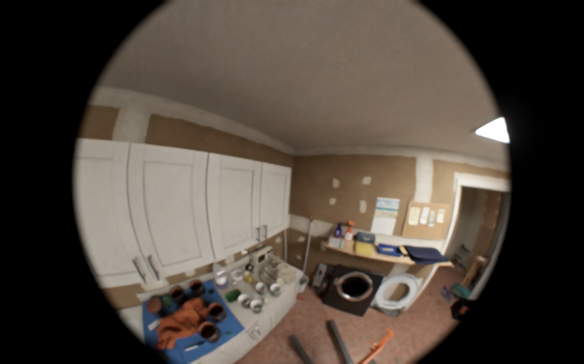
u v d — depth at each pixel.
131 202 0.132
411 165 0.744
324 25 0.113
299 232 1.573
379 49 0.131
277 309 0.601
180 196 0.327
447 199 0.434
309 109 0.626
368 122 0.627
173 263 0.246
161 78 0.158
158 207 0.237
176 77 0.206
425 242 0.551
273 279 0.746
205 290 0.440
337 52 0.205
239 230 0.608
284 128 0.962
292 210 1.660
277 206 0.923
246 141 0.937
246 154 0.956
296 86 0.426
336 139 1.094
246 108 0.623
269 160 1.224
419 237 0.609
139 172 0.164
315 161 1.453
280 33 0.154
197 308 0.260
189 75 0.234
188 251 0.328
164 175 0.262
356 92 0.387
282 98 0.530
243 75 0.335
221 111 0.619
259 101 0.556
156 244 0.201
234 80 0.357
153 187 0.222
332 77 0.334
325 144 1.317
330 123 0.774
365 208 1.059
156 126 0.304
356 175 1.137
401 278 0.606
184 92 0.325
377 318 0.486
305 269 1.474
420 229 0.621
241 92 0.455
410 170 0.753
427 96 0.183
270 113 0.703
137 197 0.157
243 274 0.781
